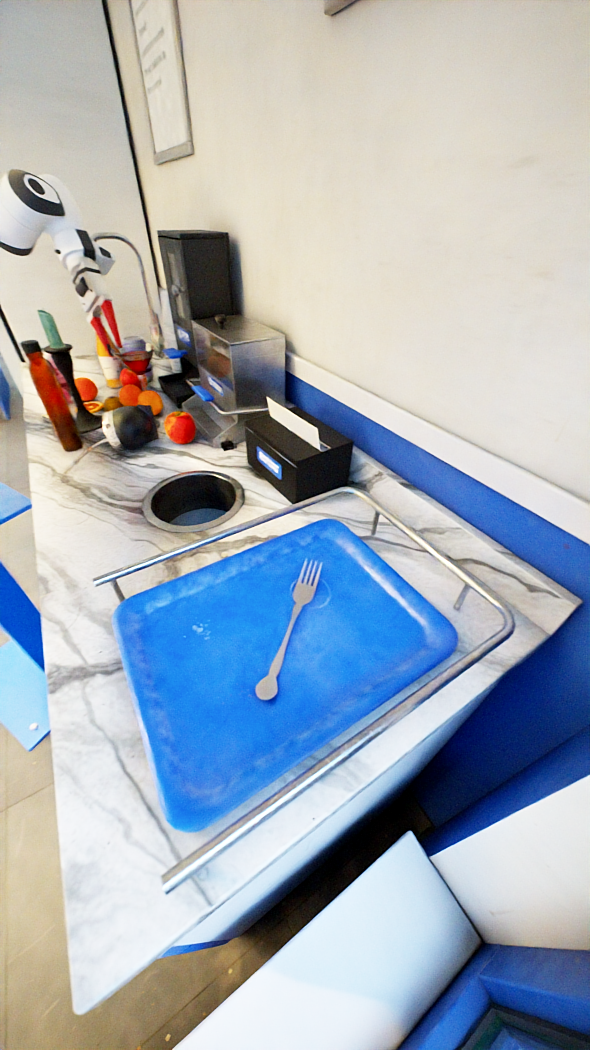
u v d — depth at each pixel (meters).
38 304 1.280
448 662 0.422
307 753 0.322
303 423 0.608
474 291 0.410
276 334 0.734
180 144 0.882
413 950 0.483
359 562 0.521
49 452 0.785
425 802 0.933
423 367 0.503
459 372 0.459
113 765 0.342
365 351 0.589
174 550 0.475
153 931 0.263
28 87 1.011
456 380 0.466
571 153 0.305
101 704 0.384
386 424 0.587
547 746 0.534
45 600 0.487
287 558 0.528
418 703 0.330
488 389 0.434
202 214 0.927
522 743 0.575
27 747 1.141
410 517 0.598
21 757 1.130
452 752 0.752
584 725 0.470
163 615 0.452
